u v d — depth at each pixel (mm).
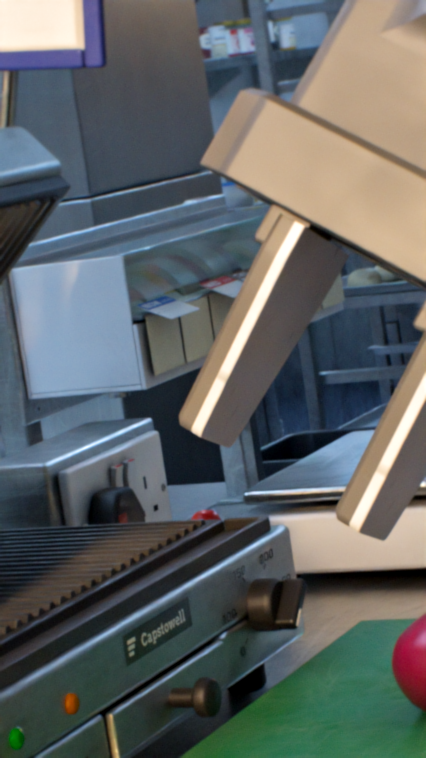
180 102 2478
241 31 7849
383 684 1346
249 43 7865
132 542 1427
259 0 4131
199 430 576
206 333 1822
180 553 1419
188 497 2208
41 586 1333
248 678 1474
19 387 1777
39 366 1774
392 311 4654
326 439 4180
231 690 1481
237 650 1401
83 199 2295
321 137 553
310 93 559
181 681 1324
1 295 1765
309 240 571
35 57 945
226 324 573
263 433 6803
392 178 544
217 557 1394
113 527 1489
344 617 1639
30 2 942
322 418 4284
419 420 551
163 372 1763
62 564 1394
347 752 1224
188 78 2498
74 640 1233
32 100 2291
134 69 2385
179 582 1347
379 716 1282
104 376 1750
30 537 1490
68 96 2272
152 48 2424
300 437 4192
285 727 1289
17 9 945
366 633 1472
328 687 1358
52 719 1198
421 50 548
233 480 2154
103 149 2316
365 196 546
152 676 1302
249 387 585
